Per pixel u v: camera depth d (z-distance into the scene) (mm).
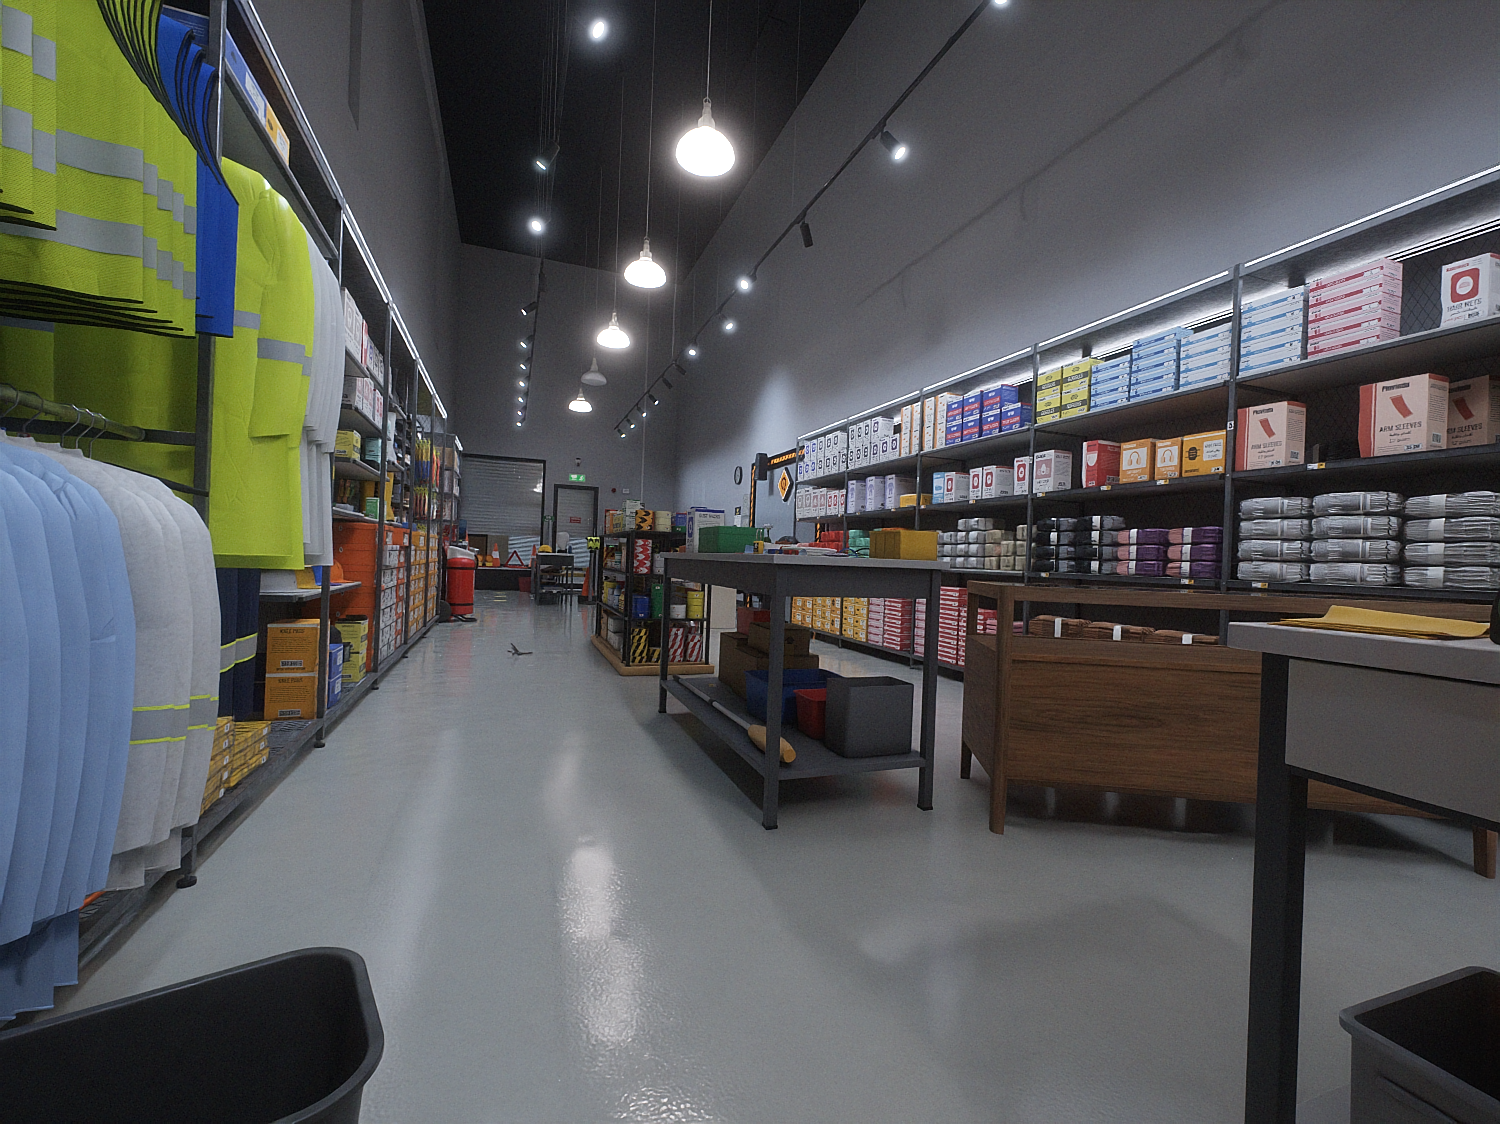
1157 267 3811
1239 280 2925
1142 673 1987
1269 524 2792
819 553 2714
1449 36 2646
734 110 8784
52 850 853
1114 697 1997
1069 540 3813
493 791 2226
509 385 13694
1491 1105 597
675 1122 954
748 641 3190
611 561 5464
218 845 1761
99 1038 619
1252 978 759
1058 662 2018
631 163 10394
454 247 12043
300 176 2474
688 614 4637
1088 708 2006
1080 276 4331
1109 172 4147
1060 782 2011
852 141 7412
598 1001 1205
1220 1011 1245
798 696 2497
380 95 5487
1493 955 1473
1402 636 650
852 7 7322
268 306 1646
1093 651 2170
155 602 1068
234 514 1625
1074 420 3766
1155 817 2223
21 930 808
